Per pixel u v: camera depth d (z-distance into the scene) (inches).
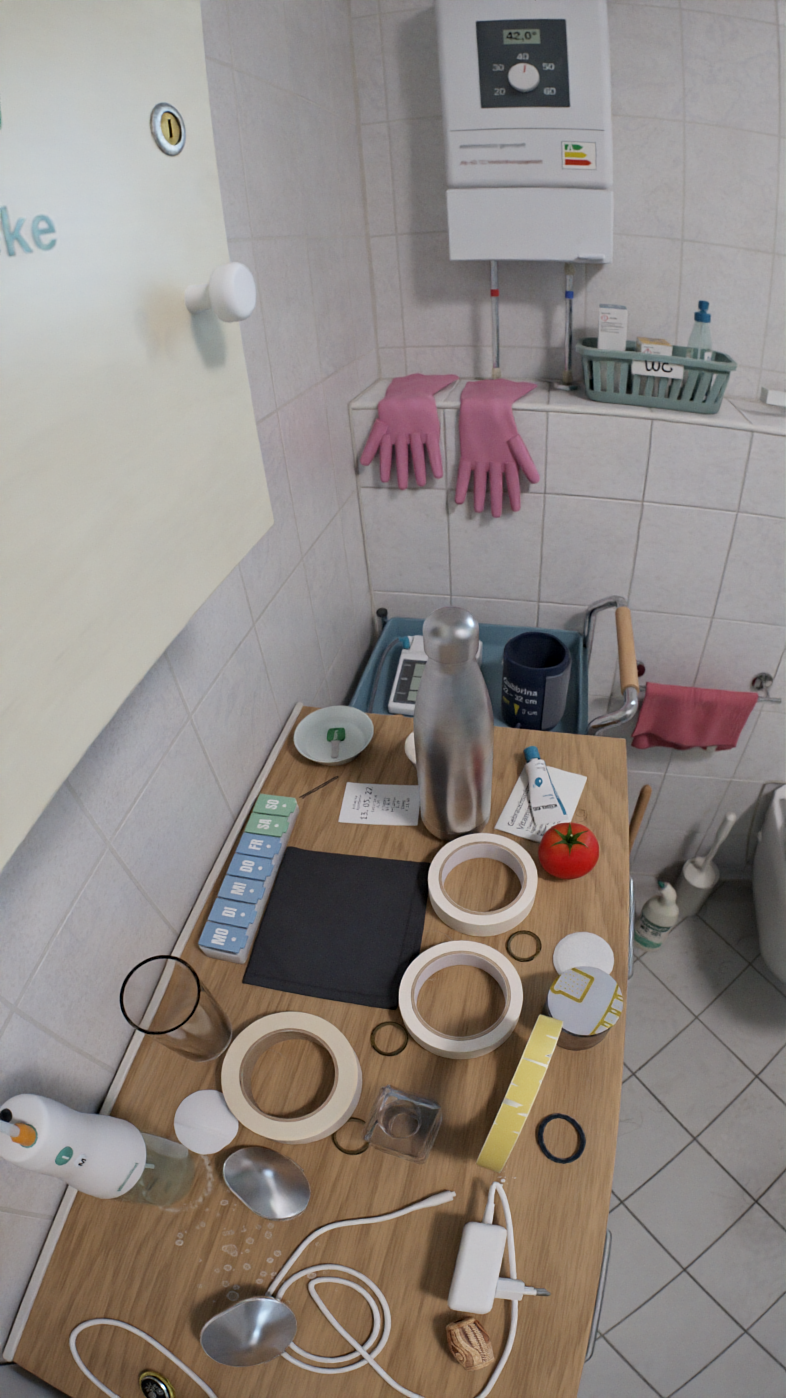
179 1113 15.58
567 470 33.92
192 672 21.45
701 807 49.79
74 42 4.50
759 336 31.22
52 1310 9.64
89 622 8.18
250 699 26.31
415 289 34.62
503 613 41.52
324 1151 14.87
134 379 8.23
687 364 28.54
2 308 5.43
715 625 38.16
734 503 32.50
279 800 24.98
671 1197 33.45
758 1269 26.99
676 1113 38.94
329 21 20.70
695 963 49.49
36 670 7.19
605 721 29.07
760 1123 36.68
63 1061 14.30
